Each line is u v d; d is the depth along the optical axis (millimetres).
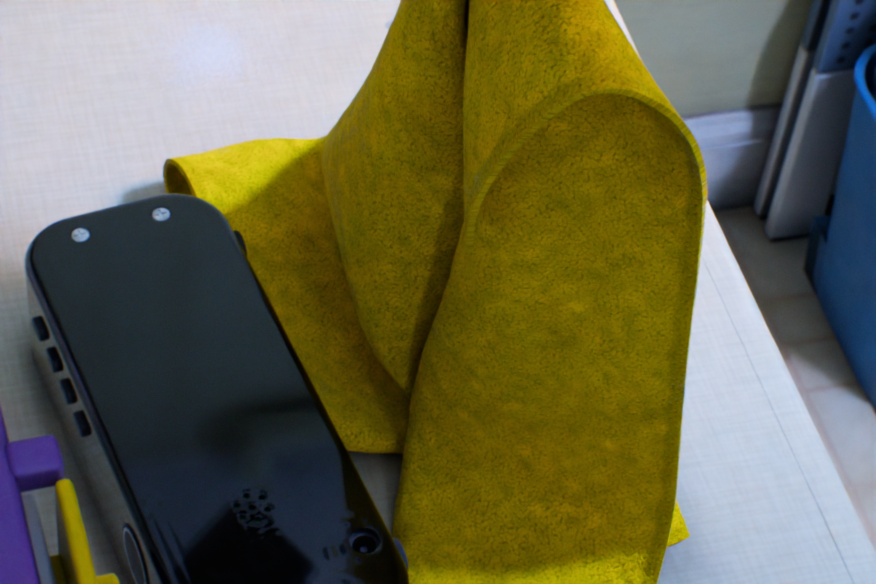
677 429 588
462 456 630
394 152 573
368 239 603
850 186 1827
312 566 571
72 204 703
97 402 599
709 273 709
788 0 1855
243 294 629
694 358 685
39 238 636
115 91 738
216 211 649
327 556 573
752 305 703
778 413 674
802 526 647
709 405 673
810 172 1935
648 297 559
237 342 617
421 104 554
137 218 644
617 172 538
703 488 652
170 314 622
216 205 680
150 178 713
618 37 496
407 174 574
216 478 586
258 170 696
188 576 566
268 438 596
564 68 488
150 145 723
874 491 1823
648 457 601
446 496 633
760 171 1991
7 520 471
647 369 575
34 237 637
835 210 1873
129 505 580
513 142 500
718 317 697
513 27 502
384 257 601
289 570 570
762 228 2007
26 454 483
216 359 613
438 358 610
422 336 625
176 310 623
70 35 753
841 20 1801
